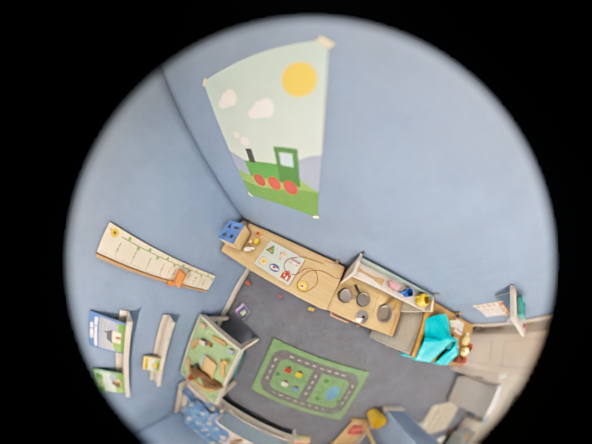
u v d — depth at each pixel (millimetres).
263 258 888
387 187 287
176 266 563
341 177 334
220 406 694
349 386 1047
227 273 1126
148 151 156
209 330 845
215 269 949
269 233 960
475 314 449
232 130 271
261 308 1354
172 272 542
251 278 1465
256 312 1336
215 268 945
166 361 503
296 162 345
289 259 883
